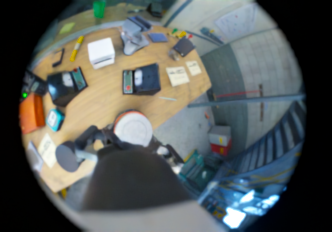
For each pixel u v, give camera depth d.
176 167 0.093
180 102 0.436
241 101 0.803
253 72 0.918
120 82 0.284
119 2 0.630
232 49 1.027
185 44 0.401
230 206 3.955
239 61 1.060
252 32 0.417
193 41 0.786
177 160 0.099
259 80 0.874
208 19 0.349
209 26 0.462
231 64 1.246
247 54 0.828
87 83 0.211
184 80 0.458
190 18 0.342
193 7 0.221
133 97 0.312
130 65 0.303
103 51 0.187
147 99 0.342
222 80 1.635
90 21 0.150
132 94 0.302
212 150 2.278
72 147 0.150
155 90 0.287
